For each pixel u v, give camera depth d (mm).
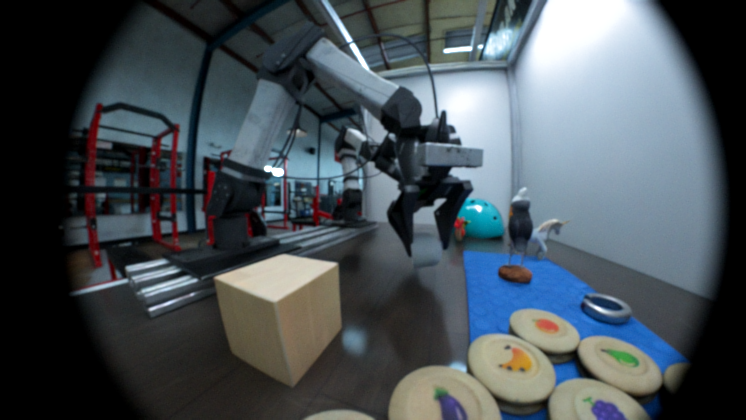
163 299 138
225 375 93
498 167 929
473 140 955
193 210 3691
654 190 213
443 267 354
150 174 2417
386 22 4051
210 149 3985
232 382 90
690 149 136
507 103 890
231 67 4100
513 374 91
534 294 220
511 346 117
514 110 850
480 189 962
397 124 297
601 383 67
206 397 72
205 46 3183
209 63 3431
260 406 79
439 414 72
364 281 287
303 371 111
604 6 223
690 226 142
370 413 87
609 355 83
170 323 124
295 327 109
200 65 3225
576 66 387
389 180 1096
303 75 294
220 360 105
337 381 109
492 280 277
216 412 65
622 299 171
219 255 241
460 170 984
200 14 2458
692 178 138
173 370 80
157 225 2412
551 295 211
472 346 124
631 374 62
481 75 915
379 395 100
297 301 113
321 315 139
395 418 71
